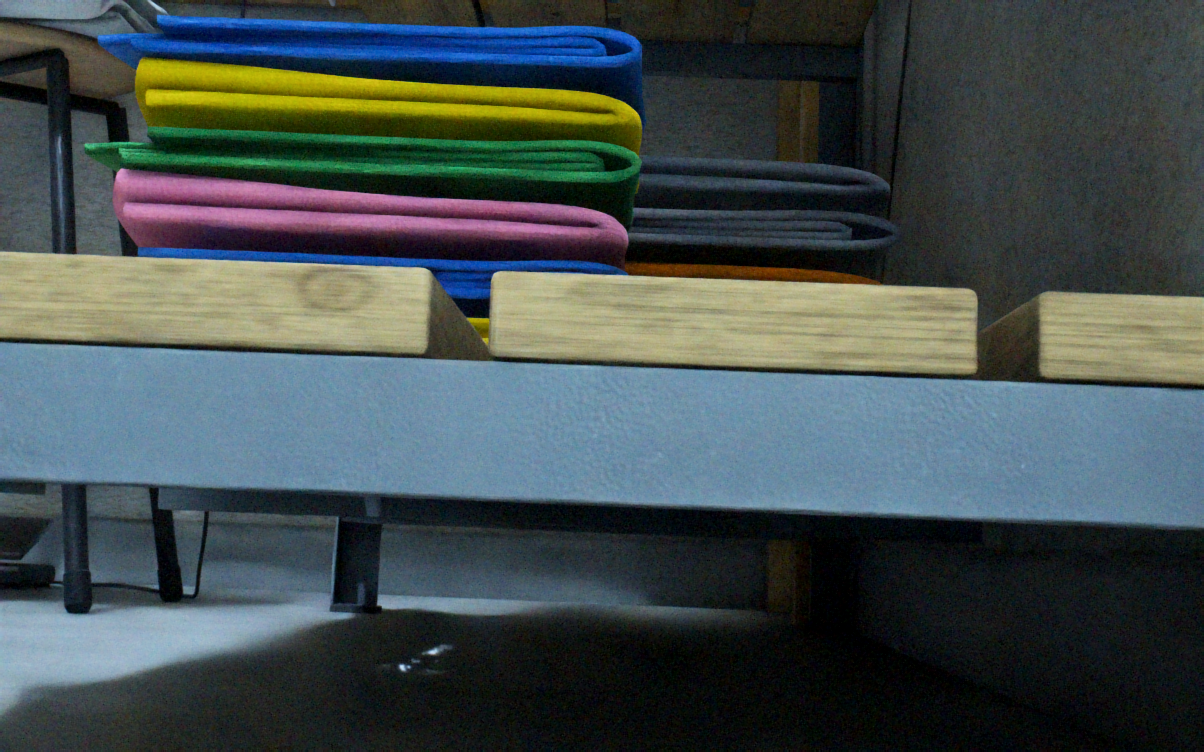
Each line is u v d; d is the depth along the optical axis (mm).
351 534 2041
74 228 1845
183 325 483
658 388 478
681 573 2613
